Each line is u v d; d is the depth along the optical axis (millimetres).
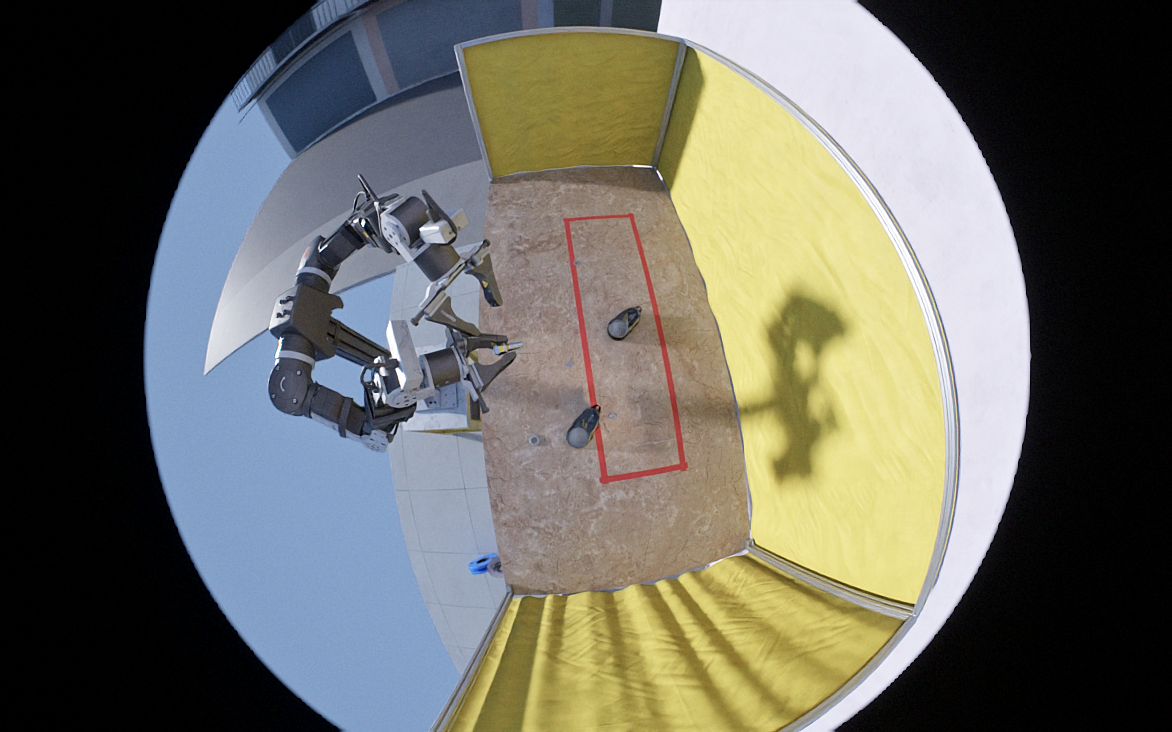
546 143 903
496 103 678
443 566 1193
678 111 721
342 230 358
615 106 757
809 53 163
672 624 395
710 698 145
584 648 350
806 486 450
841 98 183
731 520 665
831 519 354
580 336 814
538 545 641
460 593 1144
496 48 456
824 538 356
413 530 1246
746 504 678
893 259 212
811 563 371
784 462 535
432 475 1359
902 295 210
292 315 307
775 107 325
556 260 889
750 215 566
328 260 389
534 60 533
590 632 406
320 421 356
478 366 412
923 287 154
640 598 529
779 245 489
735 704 112
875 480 258
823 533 365
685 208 902
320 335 391
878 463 258
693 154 735
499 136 825
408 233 276
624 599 551
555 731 117
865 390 306
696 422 751
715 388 780
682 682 205
